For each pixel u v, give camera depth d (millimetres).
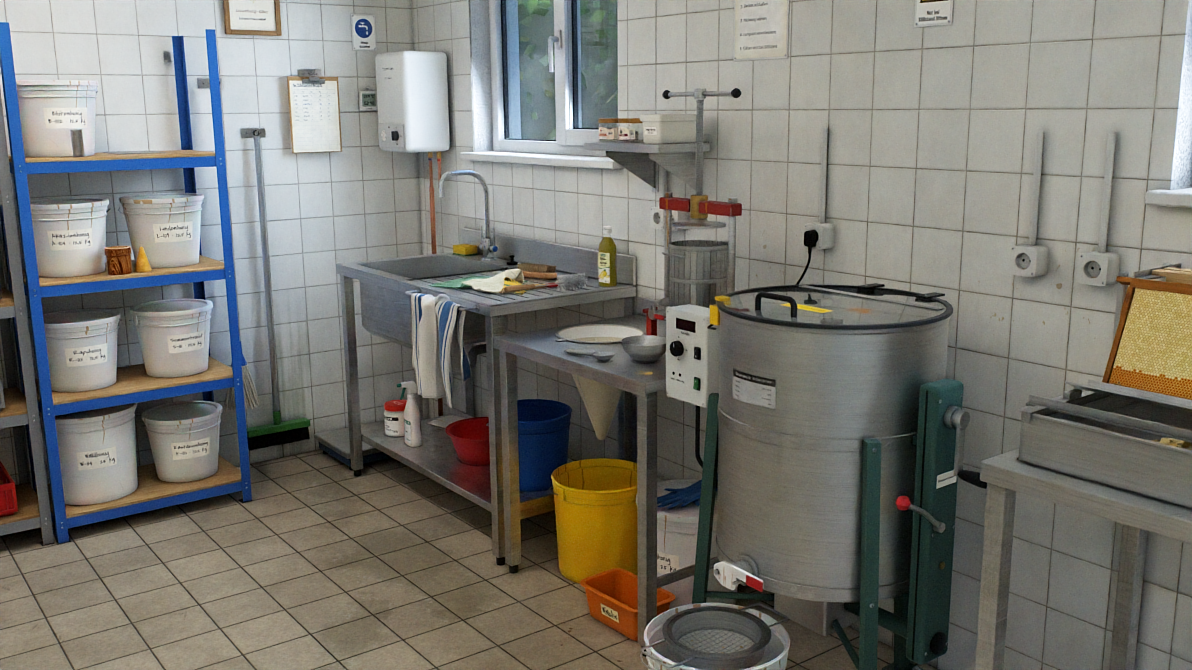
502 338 3406
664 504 3234
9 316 3664
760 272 3293
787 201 3167
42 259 3799
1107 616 2528
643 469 2914
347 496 4302
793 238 3167
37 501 3941
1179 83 2245
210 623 3250
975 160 2652
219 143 3971
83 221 3800
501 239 4439
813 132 3054
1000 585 2067
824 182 3023
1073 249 2478
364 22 4701
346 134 4735
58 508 3833
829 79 2983
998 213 2620
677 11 3440
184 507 4200
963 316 2737
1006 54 2549
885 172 2873
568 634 3161
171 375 4095
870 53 2862
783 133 3145
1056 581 2623
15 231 3632
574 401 4194
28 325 3701
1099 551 2523
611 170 3819
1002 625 2095
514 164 4318
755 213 3278
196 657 3049
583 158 3917
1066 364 2529
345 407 4937
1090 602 2558
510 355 3426
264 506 4203
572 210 4040
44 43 3977
